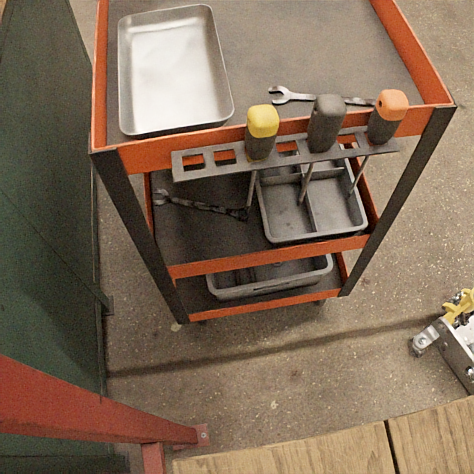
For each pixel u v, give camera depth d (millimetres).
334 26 656
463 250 1378
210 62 604
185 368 1233
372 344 1257
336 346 1256
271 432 1159
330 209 926
